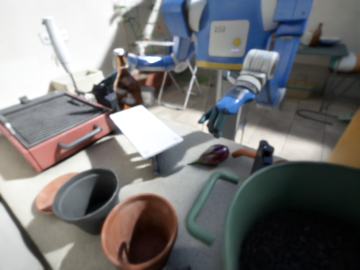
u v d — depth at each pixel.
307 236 0.247
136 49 2.986
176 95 3.095
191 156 0.562
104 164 0.554
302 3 0.565
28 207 0.443
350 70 2.134
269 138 1.983
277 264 0.220
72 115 0.637
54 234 0.385
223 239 0.172
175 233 0.275
